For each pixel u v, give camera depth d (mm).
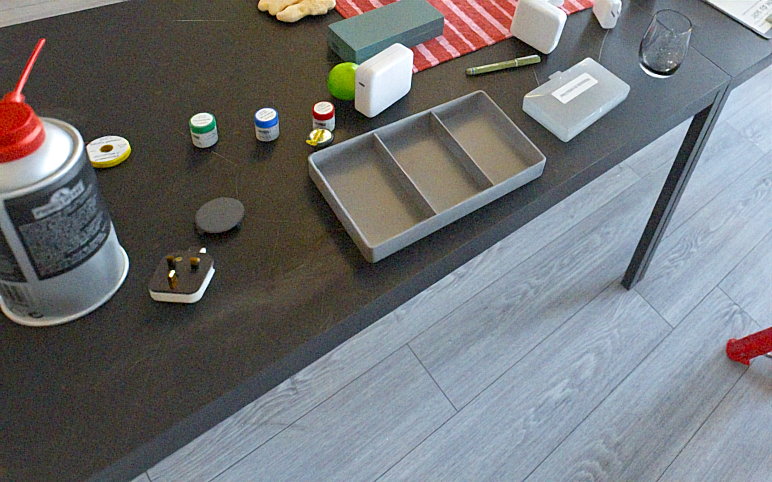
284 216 803
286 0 1080
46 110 826
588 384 1482
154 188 785
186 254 711
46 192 561
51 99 840
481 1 1255
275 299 723
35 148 558
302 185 843
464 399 1385
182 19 1011
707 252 1867
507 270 1649
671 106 1173
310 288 743
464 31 1171
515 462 1319
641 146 1139
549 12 1141
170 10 1019
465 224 865
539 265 1685
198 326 681
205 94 913
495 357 1472
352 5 1141
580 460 1355
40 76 862
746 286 1813
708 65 1304
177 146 837
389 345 1429
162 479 1147
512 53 1166
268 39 1029
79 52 910
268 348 683
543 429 1382
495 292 1594
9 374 605
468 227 863
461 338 1484
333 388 1333
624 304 1665
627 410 1461
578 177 998
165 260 700
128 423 601
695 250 1861
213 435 1216
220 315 695
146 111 865
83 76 881
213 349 668
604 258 1756
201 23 1016
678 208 1967
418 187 886
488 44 1163
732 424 1501
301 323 711
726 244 1909
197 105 895
